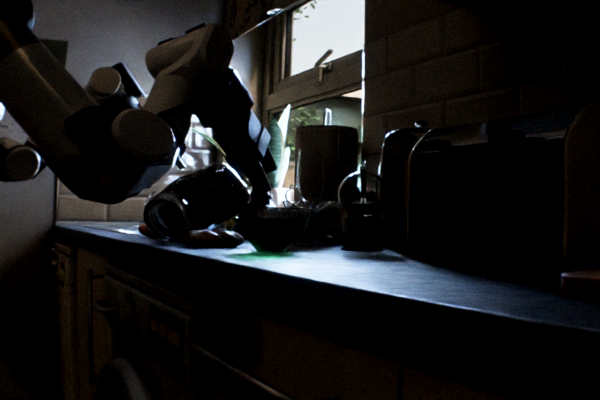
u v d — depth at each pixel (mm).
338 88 2032
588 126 618
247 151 948
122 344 1178
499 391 357
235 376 593
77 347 1805
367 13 1600
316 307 510
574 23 1013
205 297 834
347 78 1969
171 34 2422
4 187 2122
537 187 633
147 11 2372
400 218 1091
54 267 1998
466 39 1259
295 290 543
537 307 361
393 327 419
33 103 672
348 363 503
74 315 1804
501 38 1175
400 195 1068
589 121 619
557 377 296
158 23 2395
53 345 2198
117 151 680
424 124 1195
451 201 757
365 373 481
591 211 618
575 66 1013
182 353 814
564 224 601
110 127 691
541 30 1083
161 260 909
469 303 381
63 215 2220
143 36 2367
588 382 278
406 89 1438
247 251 904
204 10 2486
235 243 992
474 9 1236
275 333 620
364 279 528
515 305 371
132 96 1314
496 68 1184
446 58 1318
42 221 2190
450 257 853
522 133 645
